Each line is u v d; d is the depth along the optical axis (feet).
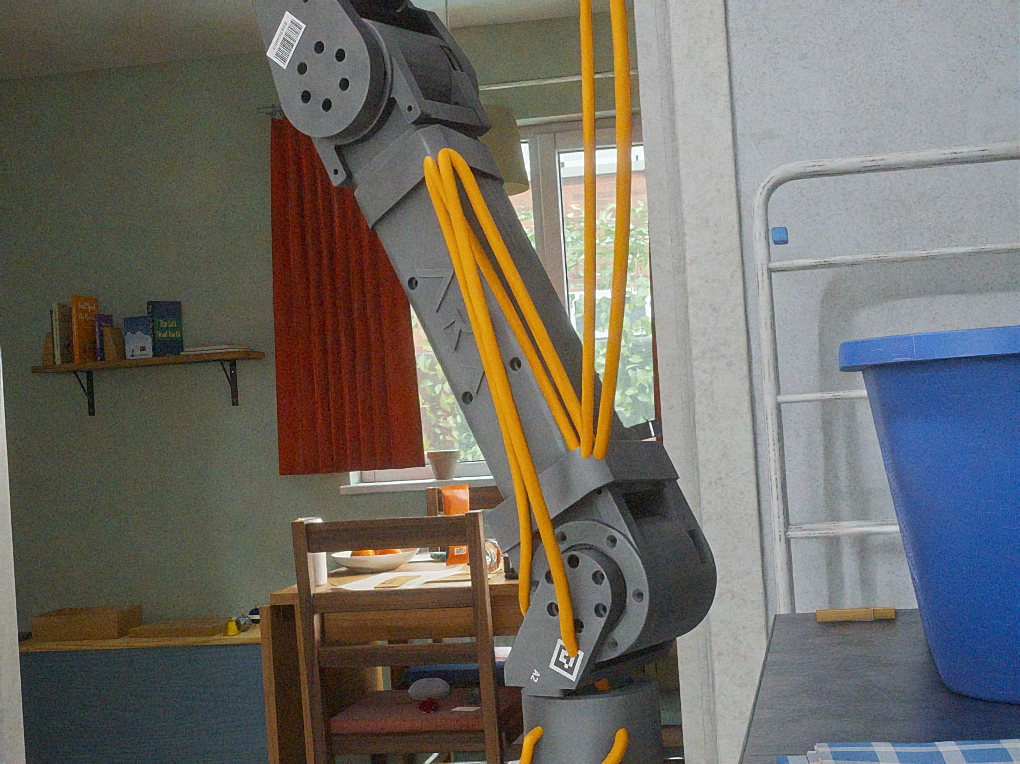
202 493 18.499
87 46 17.630
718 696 6.057
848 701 3.668
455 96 2.521
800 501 6.047
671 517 2.322
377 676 14.361
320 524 11.153
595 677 2.241
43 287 18.893
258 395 18.373
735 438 6.049
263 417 18.360
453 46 2.600
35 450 18.904
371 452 17.829
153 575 18.611
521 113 17.794
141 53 18.121
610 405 2.121
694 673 6.461
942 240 5.951
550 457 2.270
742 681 6.040
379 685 14.403
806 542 6.042
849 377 6.014
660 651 2.388
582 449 2.190
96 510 18.752
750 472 6.038
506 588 11.449
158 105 18.624
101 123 18.760
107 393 18.731
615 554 2.197
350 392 17.828
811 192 6.044
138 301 18.661
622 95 1.930
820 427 6.034
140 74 18.669
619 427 2.364
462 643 11.048
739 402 6.047
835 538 6.021
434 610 11.715
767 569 6.069
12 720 6.842
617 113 1.938
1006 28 5.910
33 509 18.906
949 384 3.410
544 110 17.744
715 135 6.068
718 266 6.064
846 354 3.593
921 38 5.968
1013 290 5.901
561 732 2.249
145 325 18.172
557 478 2.220
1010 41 5.907
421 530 11.012
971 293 5.930
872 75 6.002
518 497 2.255
